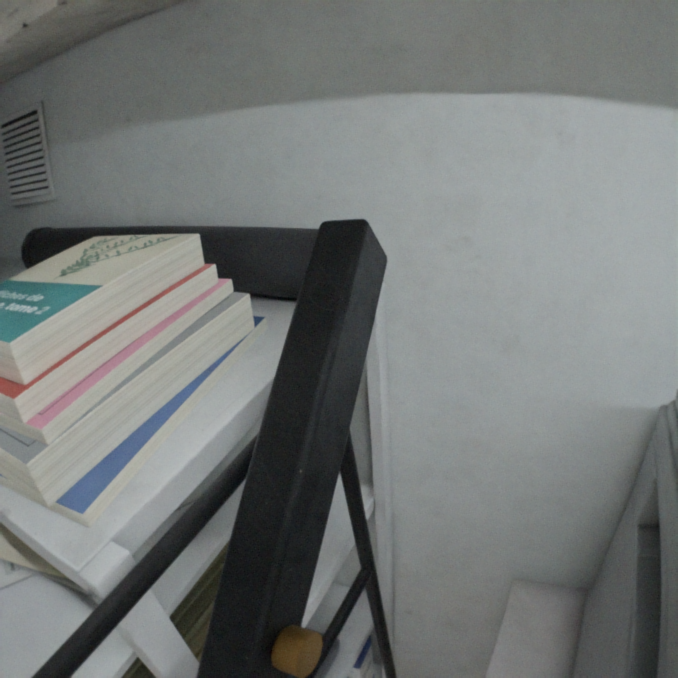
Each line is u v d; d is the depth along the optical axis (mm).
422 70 488
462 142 506
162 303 392
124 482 304
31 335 275
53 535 259
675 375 502
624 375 533
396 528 803
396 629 959
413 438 704
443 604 853
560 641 597
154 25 587
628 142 428
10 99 779
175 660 290
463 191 530
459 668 950
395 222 580
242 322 464
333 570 611
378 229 592
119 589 234
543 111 455
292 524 303
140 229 642
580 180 469
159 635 275
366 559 558
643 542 451
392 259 601
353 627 832
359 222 393
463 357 617
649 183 435
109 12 498
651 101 398
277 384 352
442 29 458
